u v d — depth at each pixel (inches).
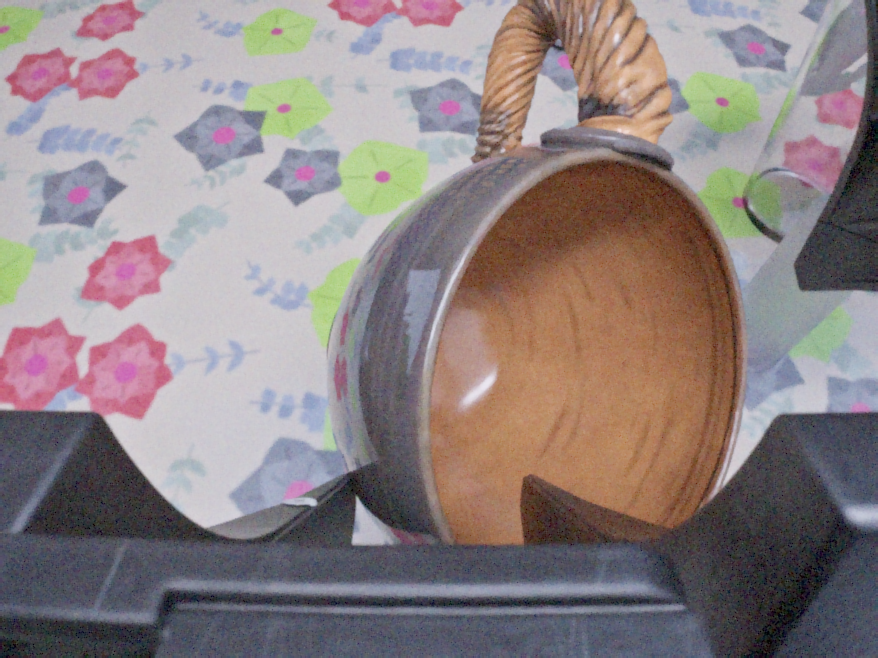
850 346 12.86
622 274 7.95
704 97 16.31
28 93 16.14
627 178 6.52
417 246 5.00
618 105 5.61
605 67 5.67
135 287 13.29
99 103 15.94
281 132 15.45
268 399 12.14
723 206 14.56
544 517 4.91
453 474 8.08
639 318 8.09
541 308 8.65
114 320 12.90
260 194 14.51
